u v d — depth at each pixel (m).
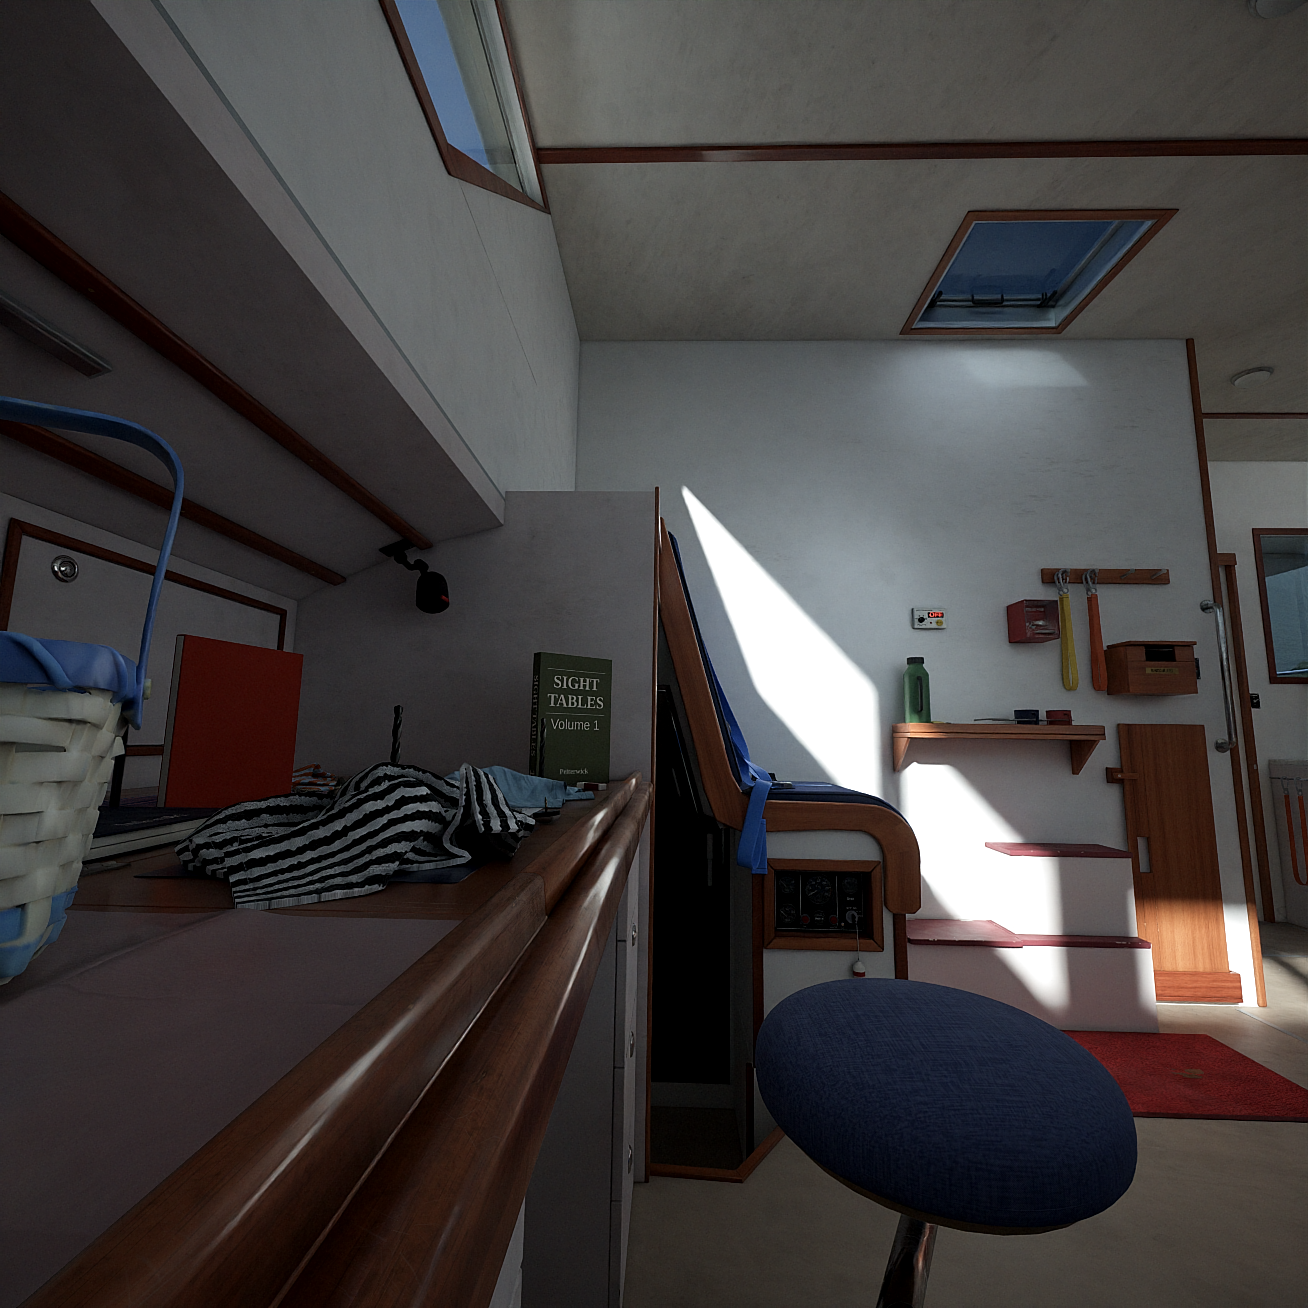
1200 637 2.478
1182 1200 1.306
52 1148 0.143
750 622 2.536
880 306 2.478
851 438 2.630
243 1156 0.110
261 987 0.235
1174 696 2.450
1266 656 3.611
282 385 0.875
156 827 0.523
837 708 2.480
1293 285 2.333
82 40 0.466
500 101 1.641
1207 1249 1.180
